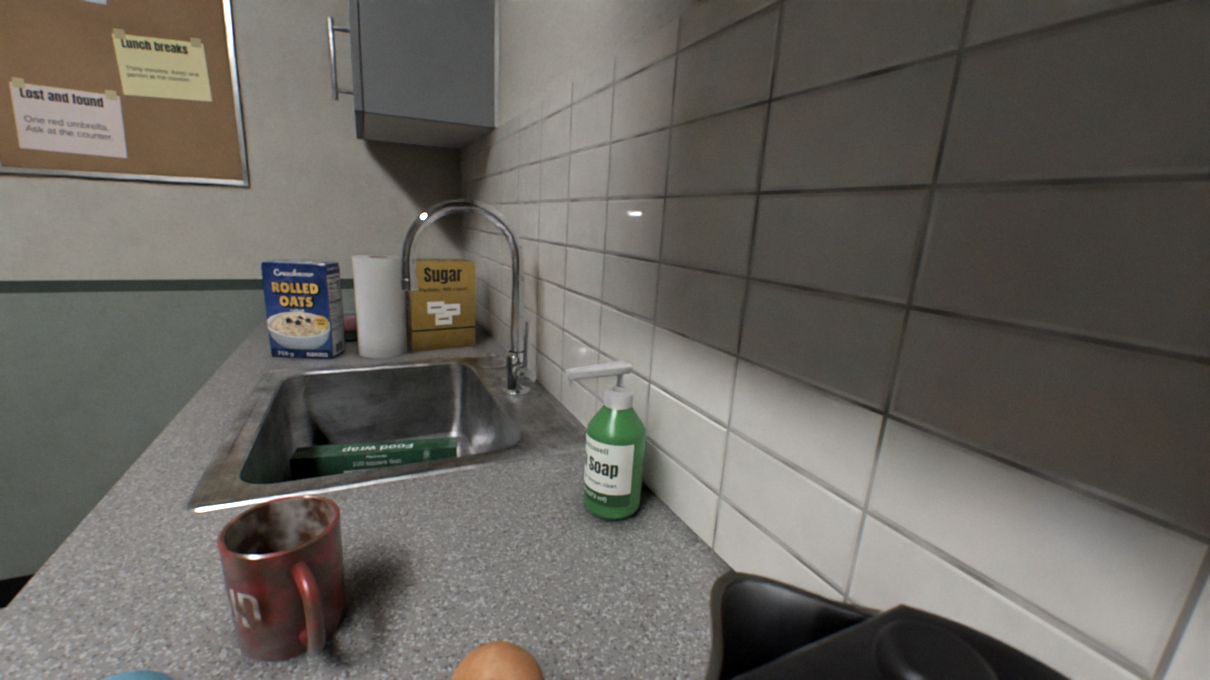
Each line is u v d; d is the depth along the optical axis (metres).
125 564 0.450
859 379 0.348
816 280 0.377
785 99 0.393
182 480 0.593
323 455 0.911
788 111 0.391
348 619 0.404
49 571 0.436
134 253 1.399
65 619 0.387
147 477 0.595
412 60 1.104
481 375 1.037
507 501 0.586
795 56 0.381
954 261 0.287
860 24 0.331
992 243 0.269
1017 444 0.263
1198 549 0.205
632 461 0.538
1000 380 0.269
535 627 0.407
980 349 0.277
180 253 1.444
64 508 1.474
